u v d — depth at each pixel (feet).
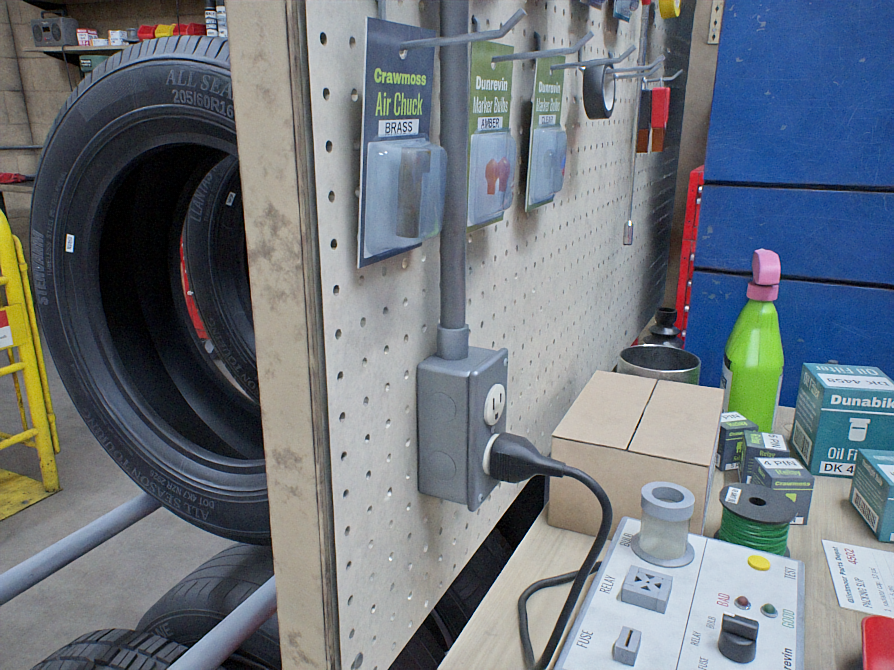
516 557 2.255
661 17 3.424
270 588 2.732
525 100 1.968
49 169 2.991
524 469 1.593
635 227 3.585
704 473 2.142
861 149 3.068
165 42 2.614
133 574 7.038
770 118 3.185
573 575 2.129
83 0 13.631
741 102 3.219
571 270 2.631
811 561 2.248
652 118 3.094
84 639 3.225
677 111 4.210
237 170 3.664
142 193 3.634
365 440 1.448
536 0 1.945
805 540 2.355
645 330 4.909
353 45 1.217
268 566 3.663
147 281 3.804
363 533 1.478
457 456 1.599
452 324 1.581
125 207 3.620
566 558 2.251
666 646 1.611
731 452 2.769
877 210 3.114
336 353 1.292
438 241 1.603
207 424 3.826
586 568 1.604
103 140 2.833
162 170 3.570
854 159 3.089
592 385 2.730
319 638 1.461
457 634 4.078
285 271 1.233
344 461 1.370
